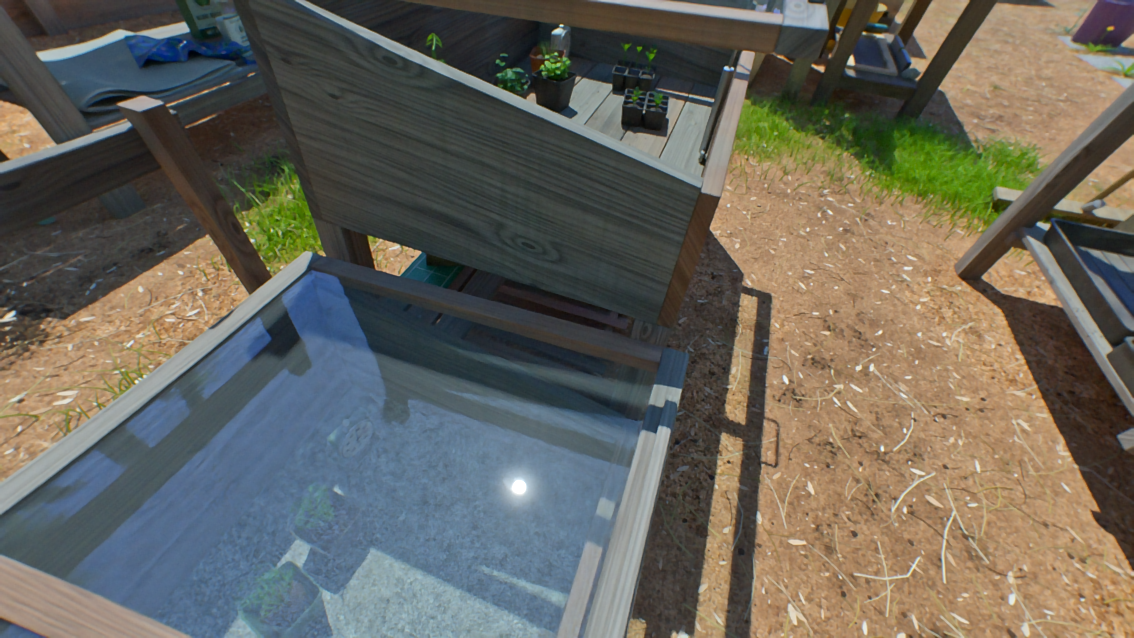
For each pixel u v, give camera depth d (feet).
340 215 3.089
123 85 5.334
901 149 7.976
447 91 2.240
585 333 2.753
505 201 2.560
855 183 7.074
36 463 2.138
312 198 3.070
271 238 5.304
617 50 5.399
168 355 4.010
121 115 5.102
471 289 4.001
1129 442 3.647
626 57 5.416
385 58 2.235
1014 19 15.966
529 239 2.682
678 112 4.725
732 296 5.367
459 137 2.388
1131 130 4.646
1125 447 3.660
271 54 2.439
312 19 2.231
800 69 9.151
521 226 2.638
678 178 2.143
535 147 2.282
